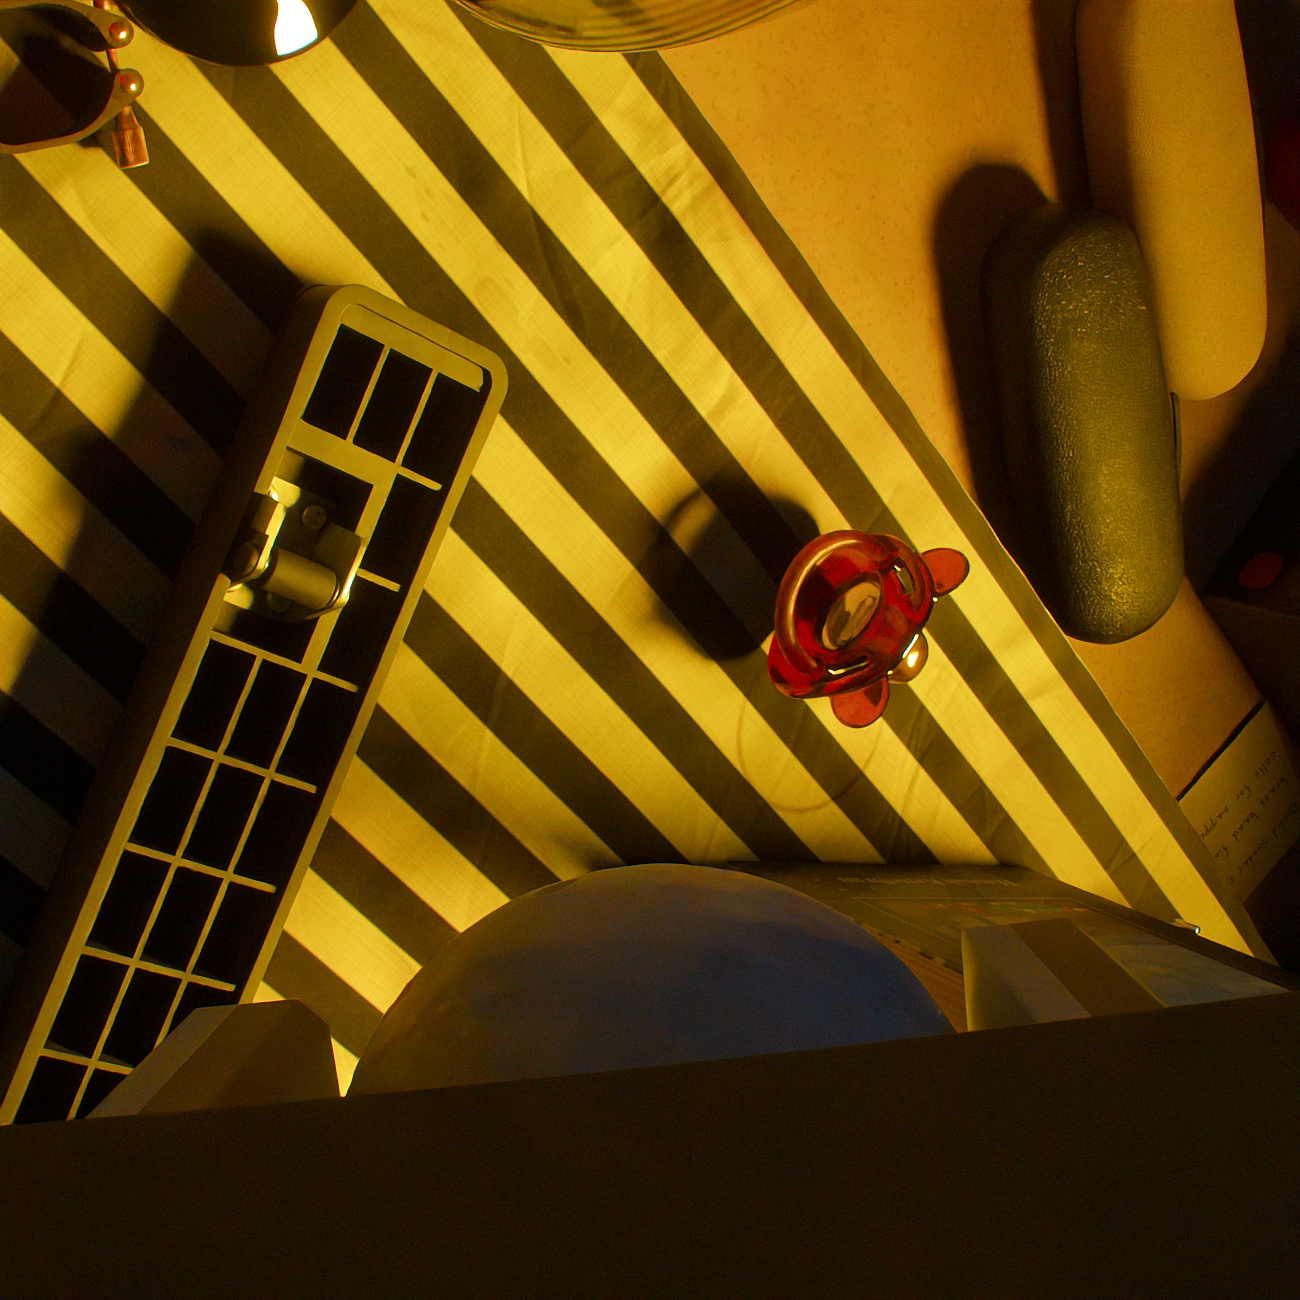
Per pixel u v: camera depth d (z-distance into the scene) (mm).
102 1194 59
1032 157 640
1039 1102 59
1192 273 643
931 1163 55
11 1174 61
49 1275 54
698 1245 52
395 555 454
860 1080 62
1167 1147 54
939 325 632
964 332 638
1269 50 697
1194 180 632
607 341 492
